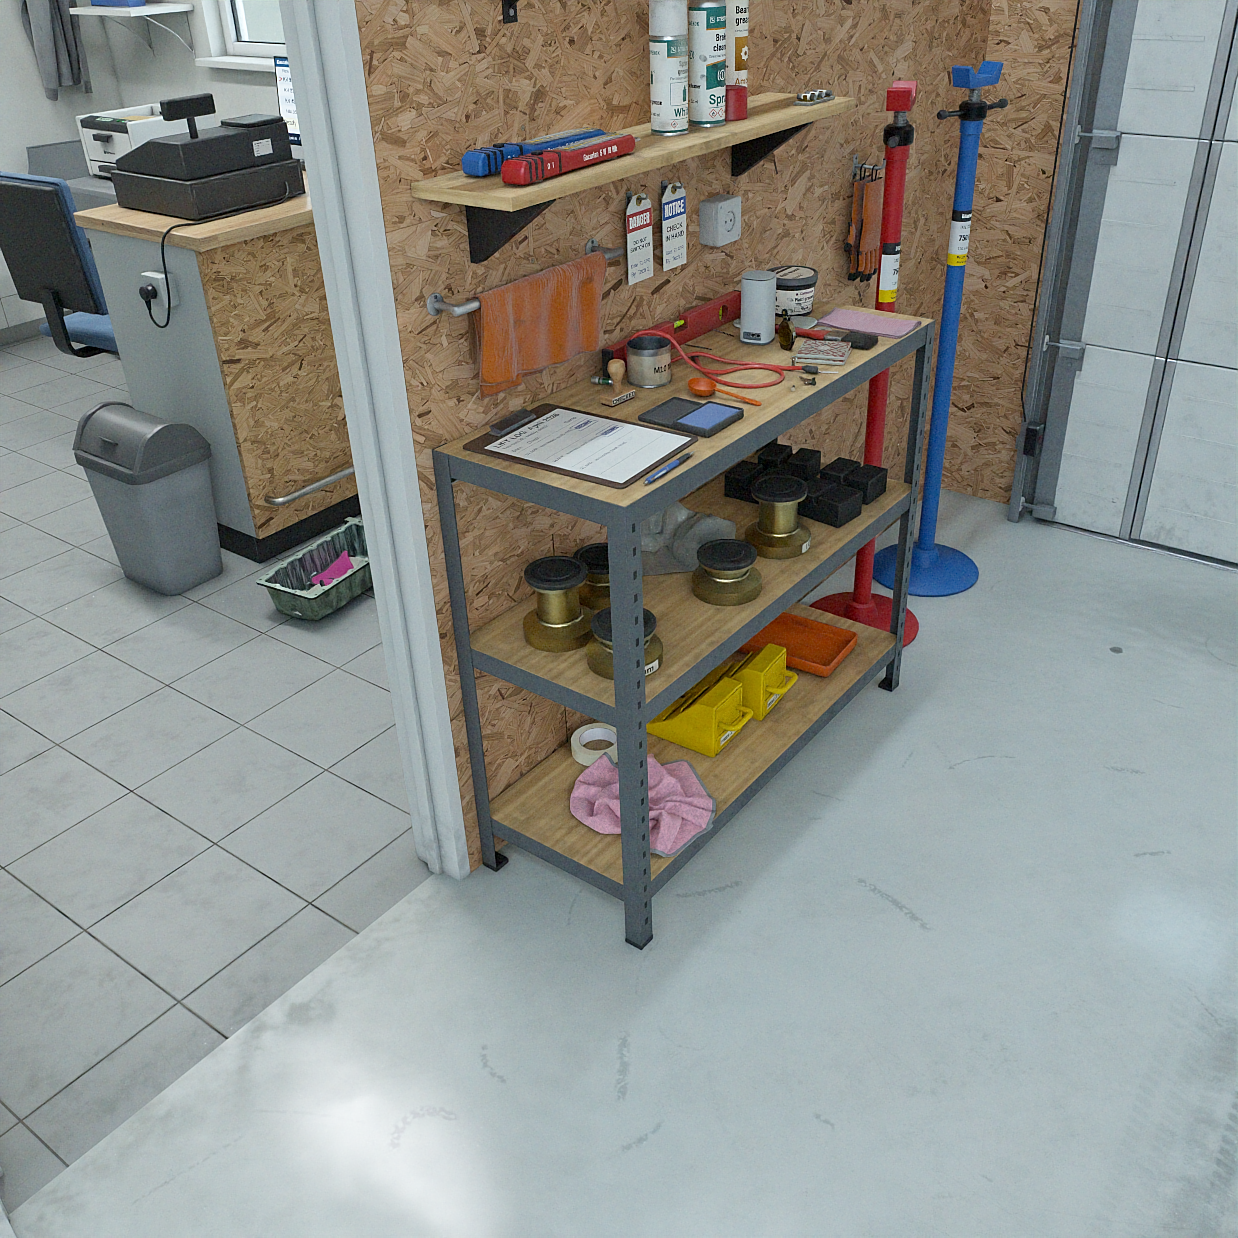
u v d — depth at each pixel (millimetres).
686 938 2237
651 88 2015
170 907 2351
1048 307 3294
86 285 3827
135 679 3054
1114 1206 1759
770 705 2594
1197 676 2910
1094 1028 2031
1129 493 3434
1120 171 3087
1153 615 3156
